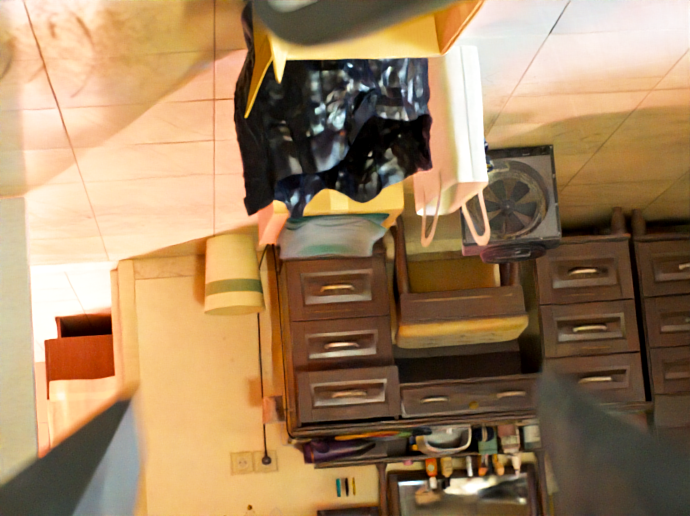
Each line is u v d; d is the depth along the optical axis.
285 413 6.138
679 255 5.966
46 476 0.173
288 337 5.859
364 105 3.397
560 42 3.946
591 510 0.176
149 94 4.105
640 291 5.937
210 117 4.358
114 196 5.163
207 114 4.327
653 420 5.859
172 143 4.588
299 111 3.345
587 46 3.995
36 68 3.828
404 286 5.601
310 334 5.741
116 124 4.352
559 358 5.797
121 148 4.597
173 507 6.038
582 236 5.885
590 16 3.768
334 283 5.782
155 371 6.128
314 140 3.331
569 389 0.189
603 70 4.210
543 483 6.087
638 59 4.137
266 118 3.376
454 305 5.592
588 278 5.862
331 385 5.589
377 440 6.000
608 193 5.705
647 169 5.382
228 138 4.583
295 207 3.659
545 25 3.809
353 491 6.041
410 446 6.050
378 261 5.809
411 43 3.258
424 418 5.705
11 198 5.037
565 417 0.184
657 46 4.039
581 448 0.178
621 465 0.168
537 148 4.911
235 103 3.473
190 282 6.203
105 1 3.420
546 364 5.788
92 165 4.758
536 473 6.172
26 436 4.902
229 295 5.823
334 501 6.091
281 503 6.073
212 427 6.106
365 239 4.596
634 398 5.791
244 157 3.447
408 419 5.700
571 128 4.774
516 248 4.881
